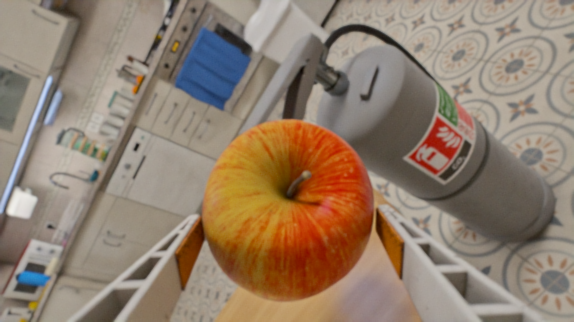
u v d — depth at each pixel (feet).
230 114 7.776
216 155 8.178
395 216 0.378
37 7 6.366
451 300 0.229
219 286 6.547
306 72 1.512
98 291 8.653
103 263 8.694
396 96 1.478
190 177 8.228
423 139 1.627
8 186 7.914
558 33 2.870
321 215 0.342
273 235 0.326
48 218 9.564
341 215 0.340
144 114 7.173
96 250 8.441
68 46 7.542
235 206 0.340
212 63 6.824
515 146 2.799
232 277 0.375
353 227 0.342
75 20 7.137
